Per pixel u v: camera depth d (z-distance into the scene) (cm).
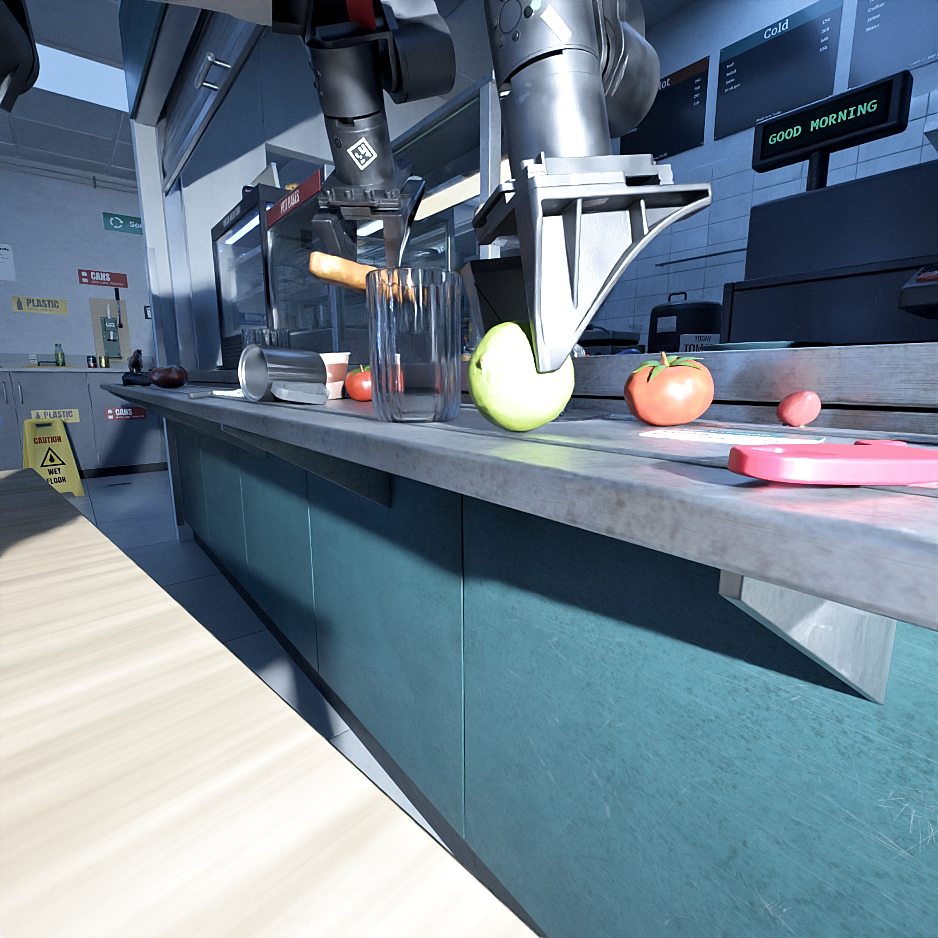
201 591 208.4
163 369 148.5
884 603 11.8
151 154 240.3
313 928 9.6
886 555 11.6
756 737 43.5
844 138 61.2
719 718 46.0
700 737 47.7
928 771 34.6
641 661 51.9
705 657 46.4
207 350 266.4
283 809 12.2
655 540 16.3
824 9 208.4
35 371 401.6
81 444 428.1
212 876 10.6
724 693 45.3
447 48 43.8
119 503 353.1
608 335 254.4
